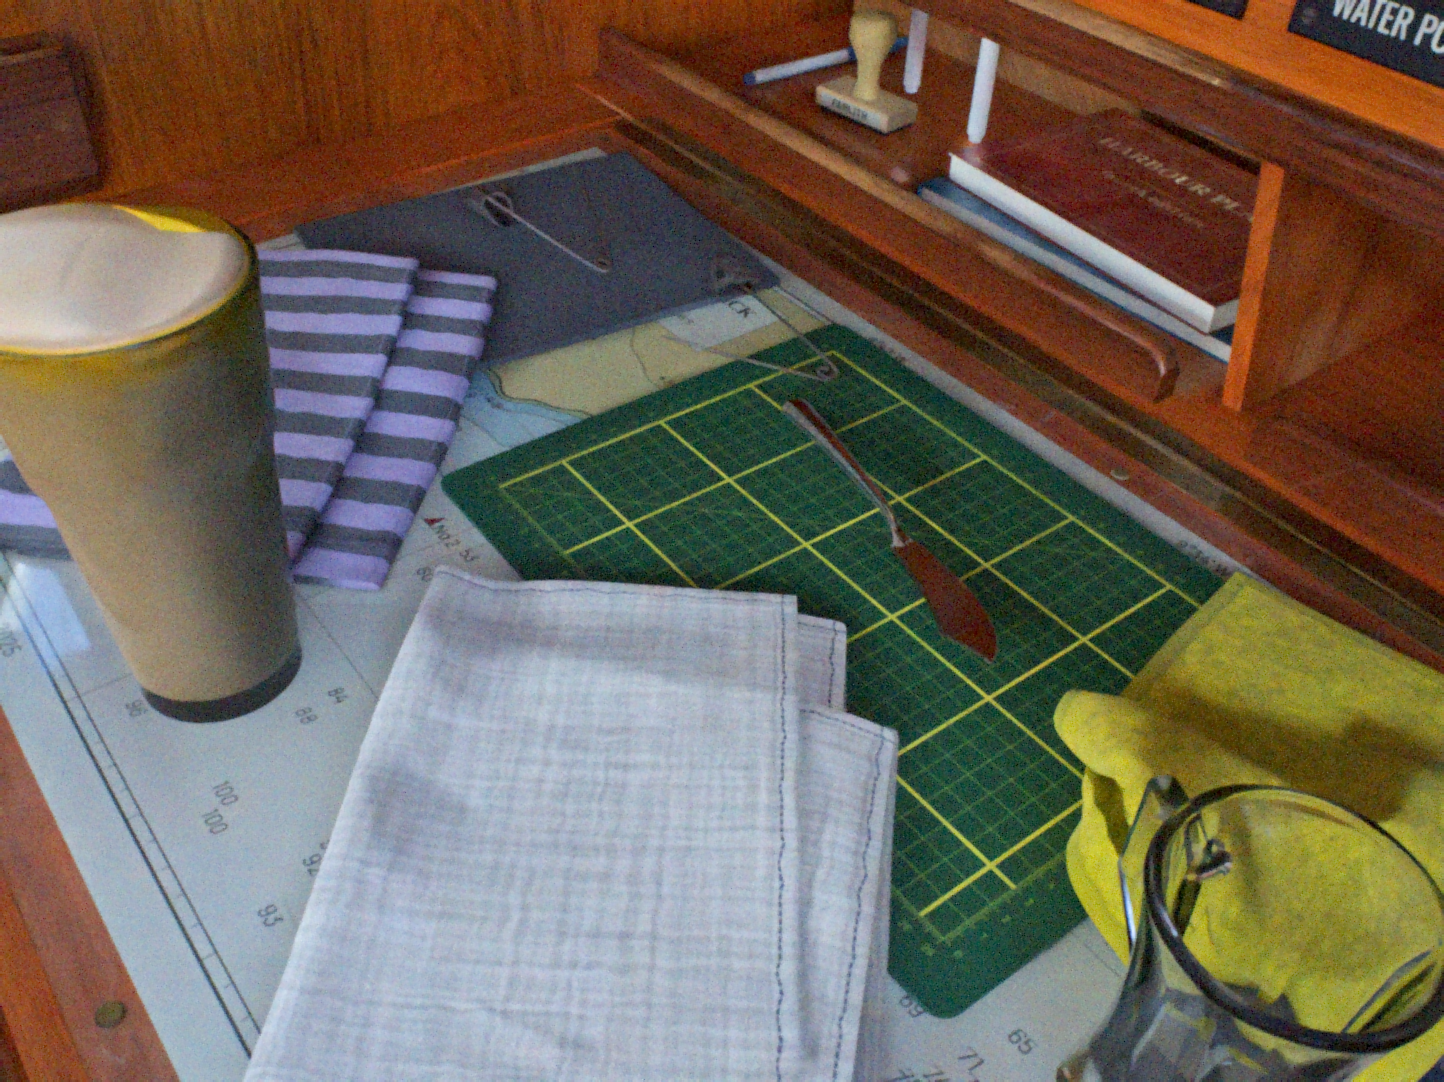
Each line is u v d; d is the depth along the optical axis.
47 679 0.462
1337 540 0.542
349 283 0.644
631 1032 0.353
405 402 0.582
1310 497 0.562
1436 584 0.524
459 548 0.522
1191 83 0.452
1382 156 0.408
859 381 0.611
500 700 0.441
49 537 0.503
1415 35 0.396
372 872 0.381
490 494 0.540
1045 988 0.384
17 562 0.507
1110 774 0.404
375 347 0.603
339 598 0.498
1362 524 0.546
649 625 0.475
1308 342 0.616
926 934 0.391
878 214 0.717
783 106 0.858
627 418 0.583
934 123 0.846
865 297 0.678
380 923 0.372
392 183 0.758
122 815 0.420
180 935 0.388
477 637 0.462
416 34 0.799
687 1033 0.354
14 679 0.462
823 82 0.891
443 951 0.370
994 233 0.727
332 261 0.659
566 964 0.368
